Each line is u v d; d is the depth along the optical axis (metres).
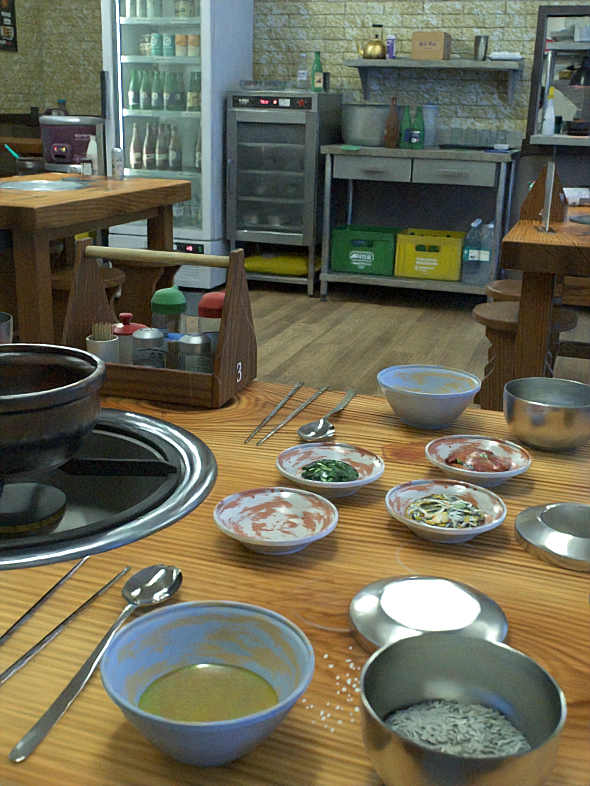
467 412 1.047
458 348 4.167
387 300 5.158
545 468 0.889
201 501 0.789
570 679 0.559
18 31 8.033
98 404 0.824
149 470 0.842
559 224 2.827
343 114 4.936
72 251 4.187
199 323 4.495
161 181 3.924
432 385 1.048
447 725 0.479
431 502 0.749
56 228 3.204
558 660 0.578
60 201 3.060
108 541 0.705
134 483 0.958
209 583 0.659
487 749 0.468
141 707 0.495
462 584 0.638
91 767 0.474
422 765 0.416
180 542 0.719
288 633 0.519
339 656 0.576
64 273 3.311
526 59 4.899
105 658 0.483
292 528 0.729
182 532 0.735
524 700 0.488
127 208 3.490
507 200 5.057
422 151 4.646
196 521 0.755
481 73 4.992
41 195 3.225
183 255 1.059
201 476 0.829
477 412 1.048
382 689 0.493
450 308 4.999
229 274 1.034
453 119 5.107
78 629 0.597
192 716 0.489
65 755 0.482
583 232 2.654
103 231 5.571
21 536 0.818
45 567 0.674
